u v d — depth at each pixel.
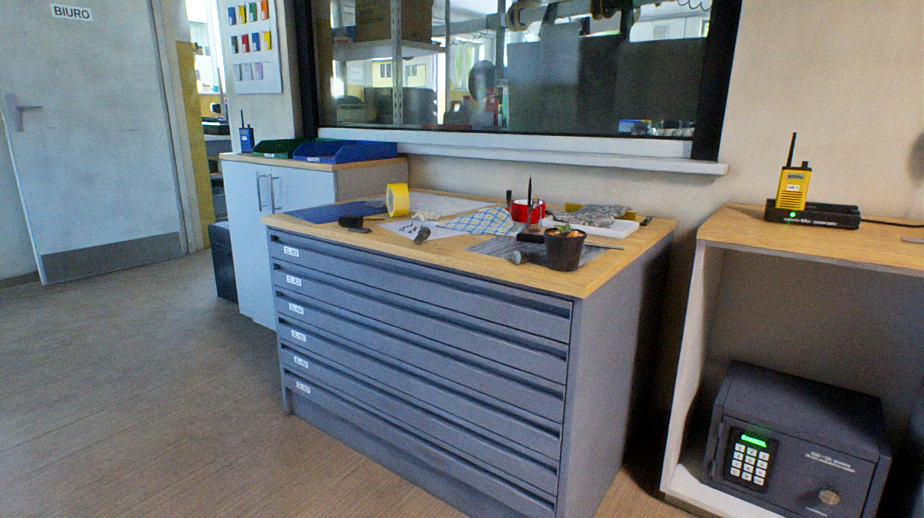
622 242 1.253
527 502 1.153
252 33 2.546
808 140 1.289
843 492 1.131
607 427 1.278
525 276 1.009
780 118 1.314
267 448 1.577
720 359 1.522
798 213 1.133
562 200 1.742
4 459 1.522
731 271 1.449
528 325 1.041
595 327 1.047
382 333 1.351
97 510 1.330
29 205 2.868
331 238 1.360
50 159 2.907
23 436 1.629
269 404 1.812
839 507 1.143
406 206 1.505
